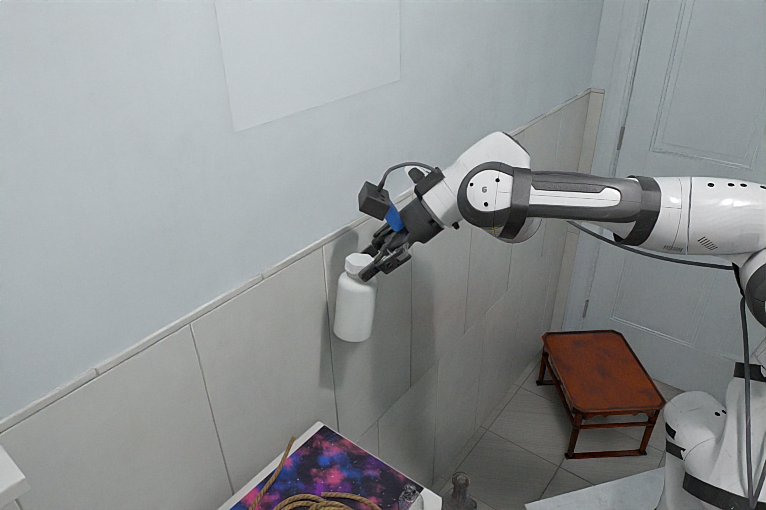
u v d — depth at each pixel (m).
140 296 0.757
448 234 1.446
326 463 1.025
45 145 0.599
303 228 0.988
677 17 1.764
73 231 0.654
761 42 1.650
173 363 0.833
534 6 1.463
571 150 2.060
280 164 0.895
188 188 0.767
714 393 2.219
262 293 0.946
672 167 1.970
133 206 0.708
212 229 0.823
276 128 0.865
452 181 0.893
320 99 0.923
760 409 0.738
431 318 1.517
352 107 0.995
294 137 0.902
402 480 0.988
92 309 0.704
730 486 0.753
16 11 0.536
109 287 0.715
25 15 0.544
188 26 0.692
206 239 0.820
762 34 1.640
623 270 2.259
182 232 0.782
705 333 2.142
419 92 1.151
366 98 1.019
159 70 0.680
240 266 0.892
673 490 0.895
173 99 0.707
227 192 0.825
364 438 1.413
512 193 0.753
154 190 0.725
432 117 1.221
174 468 0.900
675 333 2.226
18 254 0.610
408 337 1.439
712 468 0.782
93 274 0.691
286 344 1.040
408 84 1.111
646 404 1.905
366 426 1.401
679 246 0.726
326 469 1.013
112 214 0.688
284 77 0.845
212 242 0.831
